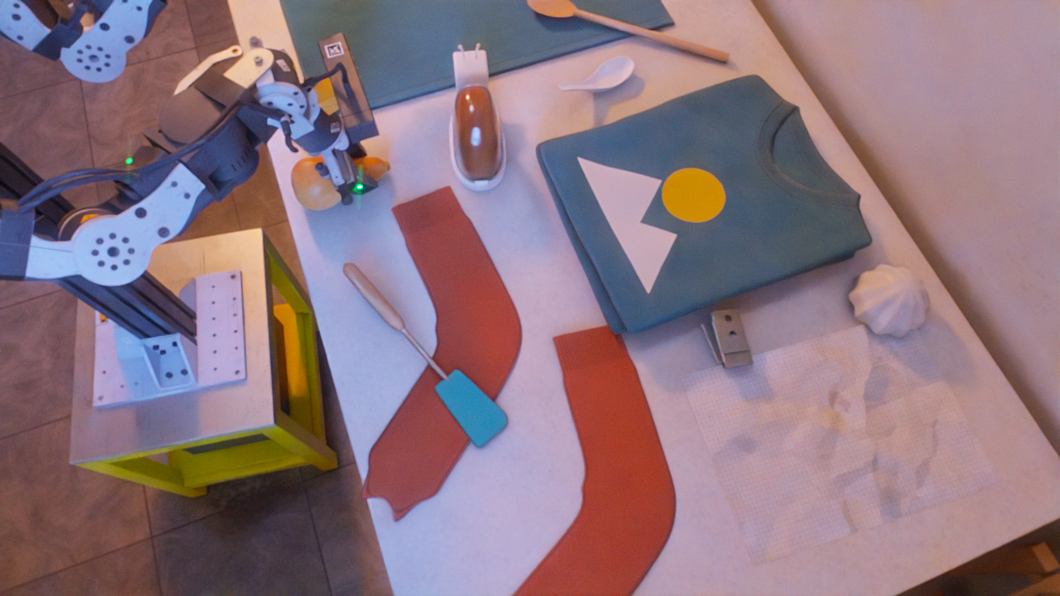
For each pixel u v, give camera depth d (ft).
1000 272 2.551
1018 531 2.372
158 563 4.726
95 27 2.293
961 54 2.408
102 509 4.859
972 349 2.639
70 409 5.139
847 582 2.293
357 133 2.271
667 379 2.562
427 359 2.524
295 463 4.586
